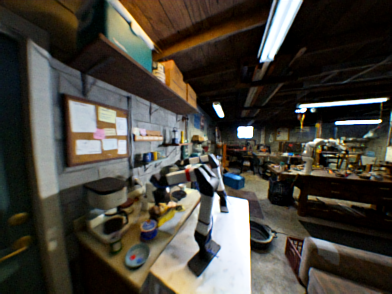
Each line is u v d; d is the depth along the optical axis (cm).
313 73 152.7
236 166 623.7
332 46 104.7
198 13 91.2
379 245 135.7
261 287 101.9
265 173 411.5
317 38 108.7
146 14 91.9
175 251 53.9
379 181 151.2
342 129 460.8
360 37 95.6
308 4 71.2
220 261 48.7
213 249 53.8
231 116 479.5
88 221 66.8
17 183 51.0
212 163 91.9
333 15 86.5
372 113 257.7
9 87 47.8
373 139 404.0
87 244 60.4
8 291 48.4
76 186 69.3
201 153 268.3
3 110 46.8
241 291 37.8
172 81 111.1
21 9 45.9
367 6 78.1
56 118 59.6
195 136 257.9
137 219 82.2
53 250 57.8
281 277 109.1
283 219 196.2
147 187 106.0
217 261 48.8
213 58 146.9
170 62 113.0
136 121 114.5
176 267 46.4
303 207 199.2
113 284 53.3
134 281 43.9
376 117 396.2
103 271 57.0
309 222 185.0
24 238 52.5
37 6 50.0
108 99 86.4
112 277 53.0
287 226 179.1
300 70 159.0
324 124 487.3
